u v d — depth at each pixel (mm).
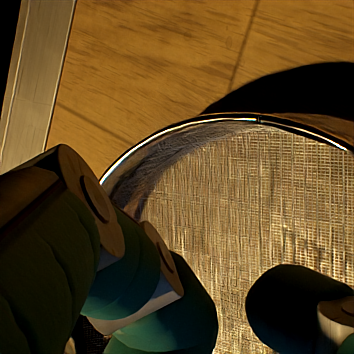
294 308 120
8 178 60
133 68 221
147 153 194
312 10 175
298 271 128
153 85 216
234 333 202
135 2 217
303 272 128
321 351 112
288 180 183
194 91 204
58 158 71
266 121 156
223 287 203
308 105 178
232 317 203
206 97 201
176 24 206
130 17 219
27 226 51
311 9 175
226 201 200
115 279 83
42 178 63
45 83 253
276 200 187
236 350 202
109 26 227
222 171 198
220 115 165
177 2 205
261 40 186
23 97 263
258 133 190
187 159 209
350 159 172
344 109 171
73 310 54
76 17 237
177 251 214
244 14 189
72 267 54
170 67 210
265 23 185
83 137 242
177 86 209
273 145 185
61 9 242
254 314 128
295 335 118
